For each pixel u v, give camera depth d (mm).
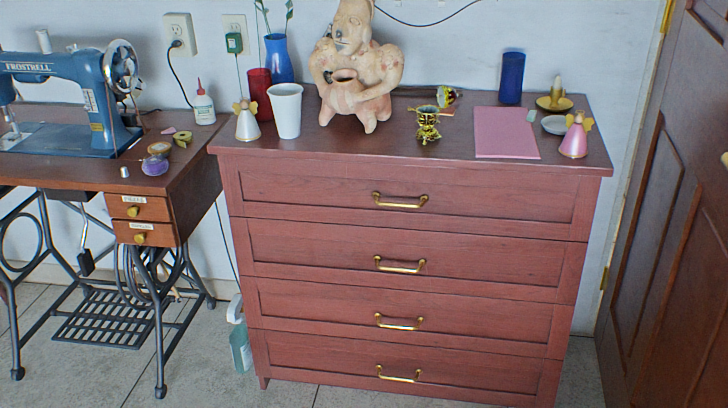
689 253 1183
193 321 2096
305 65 1674
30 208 2130
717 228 1075
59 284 2290
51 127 1680
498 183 1303
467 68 1601
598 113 1606
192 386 1847
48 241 1969
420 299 1512
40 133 1647
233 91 1753
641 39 1490
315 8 1585
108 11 1688
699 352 1090
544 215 1334
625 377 1558
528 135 1362
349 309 1580
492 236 1377
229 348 1981
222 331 2050
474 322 1532
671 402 1211
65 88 1844
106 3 1676
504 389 1639
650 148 1508
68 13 1711
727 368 958
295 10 1597
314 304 1592
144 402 1799
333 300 1573
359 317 1589
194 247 2097
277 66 1536
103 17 1700
